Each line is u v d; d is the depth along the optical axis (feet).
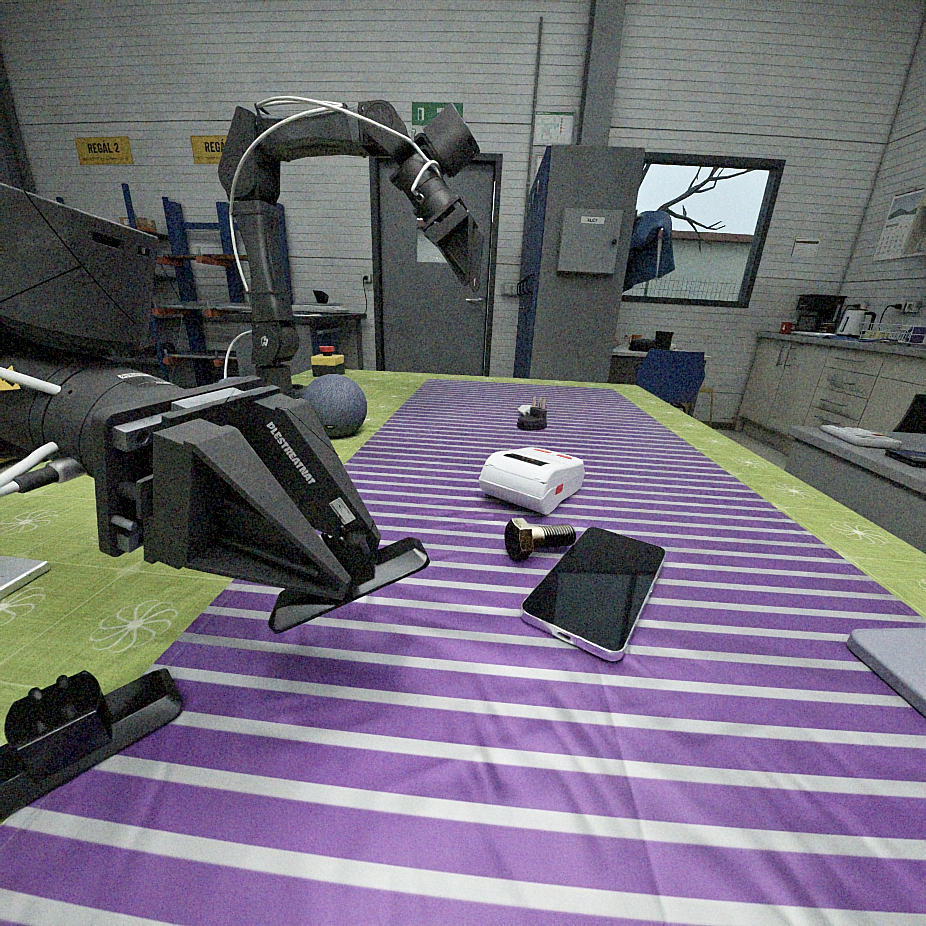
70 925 0.421
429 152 2.003
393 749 0.626
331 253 11.466
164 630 0.831
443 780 0.587
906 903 0.462
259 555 0.639
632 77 9.586
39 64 10.078
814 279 10.971
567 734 0.660
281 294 2.407
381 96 10.025
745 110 9.680
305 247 11.444
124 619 0.853
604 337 7.745
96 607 0.880
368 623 0.875
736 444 2.229
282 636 0.829
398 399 2.919
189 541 0.589
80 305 0.599
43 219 0.545
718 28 9.126
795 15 8.932
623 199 6.880
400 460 1.787
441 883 0.477
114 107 10.381
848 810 0.559
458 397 3.048
